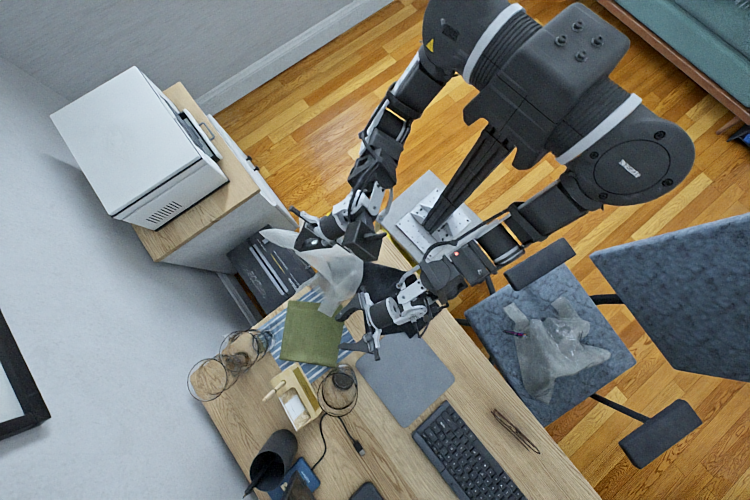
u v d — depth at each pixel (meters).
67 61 1.108
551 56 0.301
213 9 1.281
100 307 0.657
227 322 1.129
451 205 0.740
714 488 1.272
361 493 0.631
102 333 0.617
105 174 0.775
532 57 0.303
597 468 1.292
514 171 1.611
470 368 0.699
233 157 0.982
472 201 1.574
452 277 0.496
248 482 0.692
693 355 0.747
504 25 0.336
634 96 0.311
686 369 0.783
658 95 1.711
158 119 0.811
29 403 0.415
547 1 1.871
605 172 0.333
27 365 0.443
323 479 0.650
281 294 1.046
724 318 0.646
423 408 0.677
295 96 1.728
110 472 0.463
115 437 0.503
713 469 1.288
